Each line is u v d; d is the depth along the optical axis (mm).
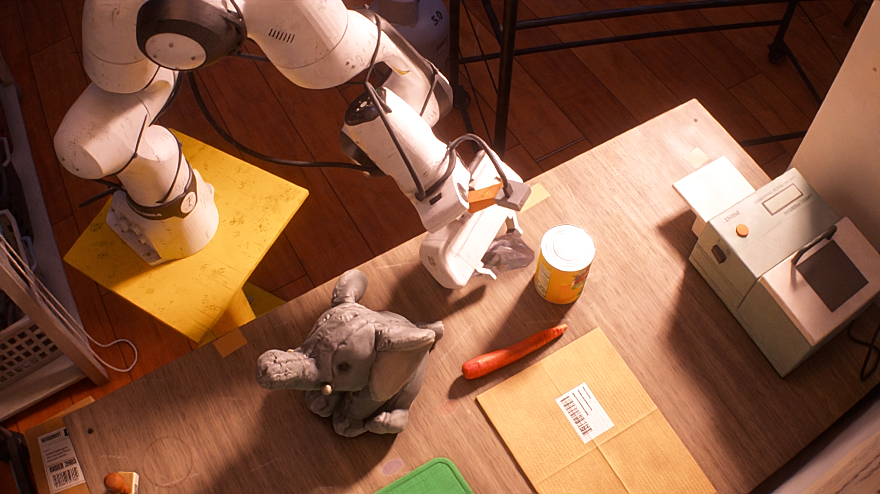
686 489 989
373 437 1041
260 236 1329
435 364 1096
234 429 1046
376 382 913
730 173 1202
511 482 1006
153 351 2056
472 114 2474
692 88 2538
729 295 1107
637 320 1127
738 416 1045
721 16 2736
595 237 1202
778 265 1019
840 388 1060
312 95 2527
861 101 1010
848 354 1088
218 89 2553
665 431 1034
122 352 2054
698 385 1072
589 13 1581
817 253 1028
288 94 2532
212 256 1309
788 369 1040
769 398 1057
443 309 1141
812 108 2501
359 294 961
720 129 1316
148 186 1148
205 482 1005
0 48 2730
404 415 1017
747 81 2560
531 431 1039
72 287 2161
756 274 1030
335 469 1018
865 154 1049
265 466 1019
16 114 2414
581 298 1148
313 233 2249
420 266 1179
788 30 2709
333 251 2217
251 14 799
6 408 1864
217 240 1326
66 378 1915
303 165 1016
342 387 905
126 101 1010
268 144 2423
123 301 2137
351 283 955
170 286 1279
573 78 2556
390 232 2248
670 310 1135
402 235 2242
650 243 1195
